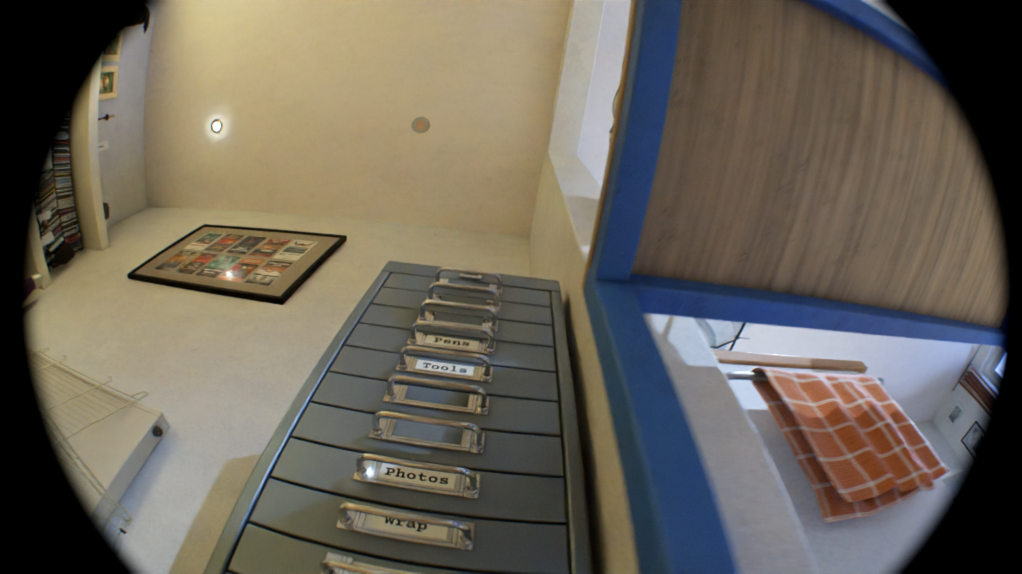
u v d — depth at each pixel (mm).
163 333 993
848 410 416
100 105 1271
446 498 316
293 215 2024
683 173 340
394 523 283
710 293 367
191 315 1105
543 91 1733
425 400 422
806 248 368
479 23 1568
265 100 1721
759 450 298
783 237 364
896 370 2534
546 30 1581
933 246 353
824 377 474
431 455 357
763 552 205
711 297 366
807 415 405
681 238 370
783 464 403
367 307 572
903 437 361
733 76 291
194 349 968
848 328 381
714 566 126
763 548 208
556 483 345
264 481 289
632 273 389
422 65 1672
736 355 603
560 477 356
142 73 1502
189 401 797
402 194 1992
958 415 2532
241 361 974
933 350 2437
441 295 621
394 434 373
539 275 1287
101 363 796
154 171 1873
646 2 242
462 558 264
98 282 1147
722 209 354
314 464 321
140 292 1155
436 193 1989
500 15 1546
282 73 1654
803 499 351
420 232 1977
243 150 1852
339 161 1904
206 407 798
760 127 312
